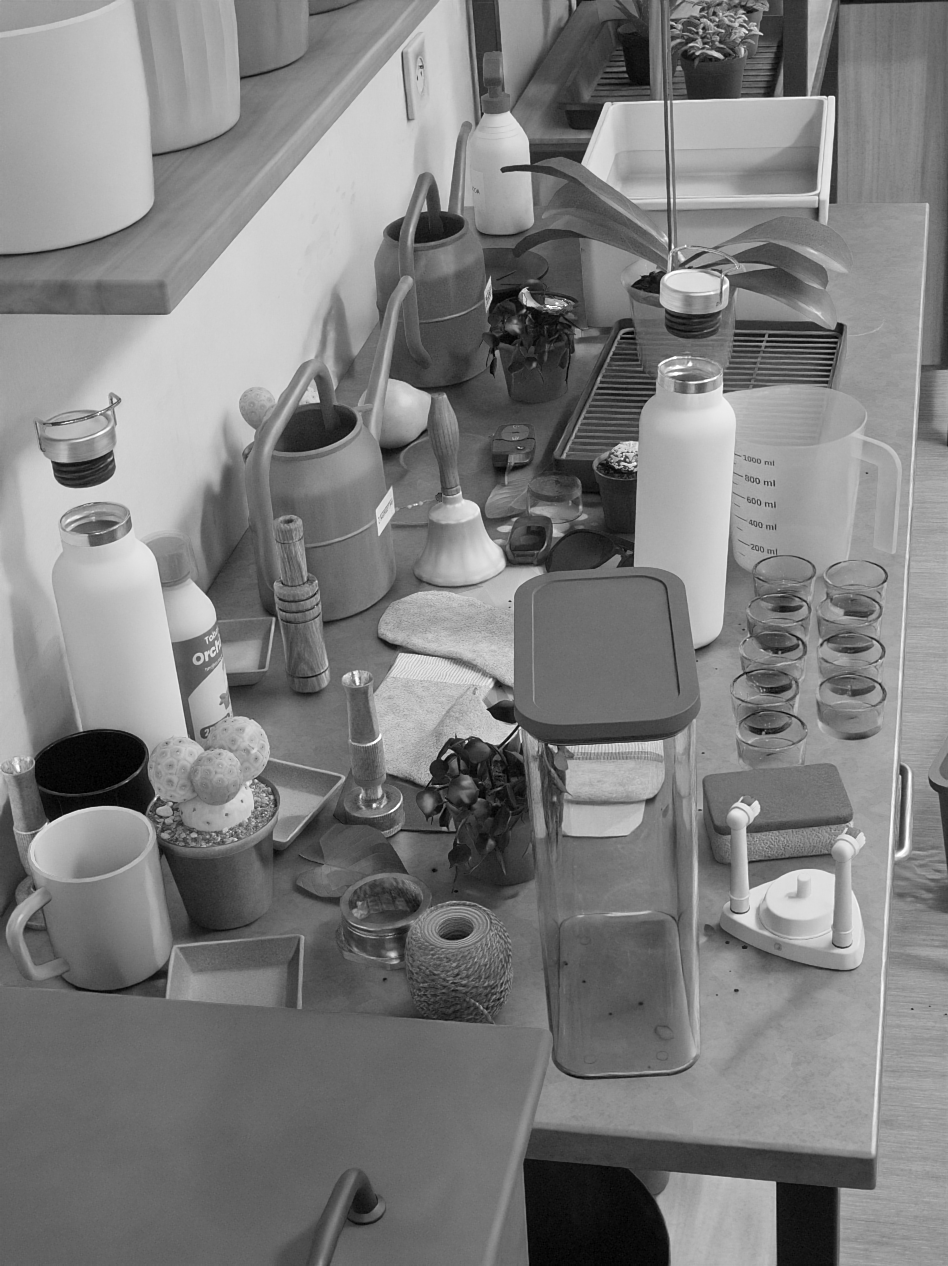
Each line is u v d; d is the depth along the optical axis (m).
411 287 2.016
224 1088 1.103
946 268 3.756
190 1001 1.168
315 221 2.071
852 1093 1.198
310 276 2.061
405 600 1.726
